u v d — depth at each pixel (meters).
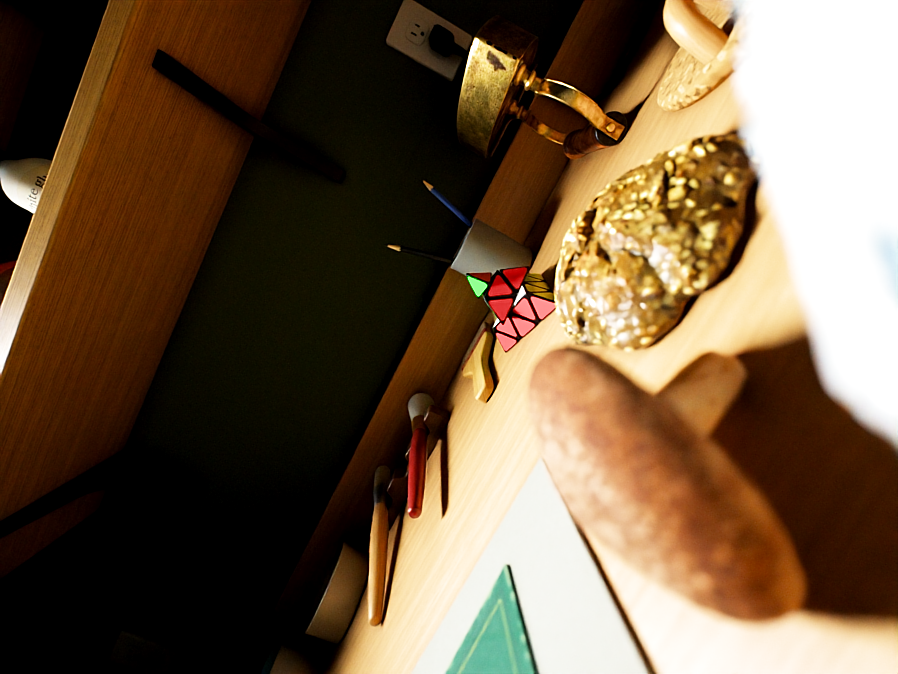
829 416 0.079
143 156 0.352
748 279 0.117
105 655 0.610
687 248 0.129
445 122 0.502
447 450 0.366
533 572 0.144
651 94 0.294
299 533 0.589
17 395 0.347
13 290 0.313
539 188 0.488
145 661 0.607
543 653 0.120
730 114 0.172
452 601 0.202
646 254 0.143
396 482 0.429
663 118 0.247
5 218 0.500
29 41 0.456
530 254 0.405
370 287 0.533
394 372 0.522
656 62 0.323
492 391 0.312
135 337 0.462
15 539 0.433
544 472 0.172
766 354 0.099
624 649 0.095
